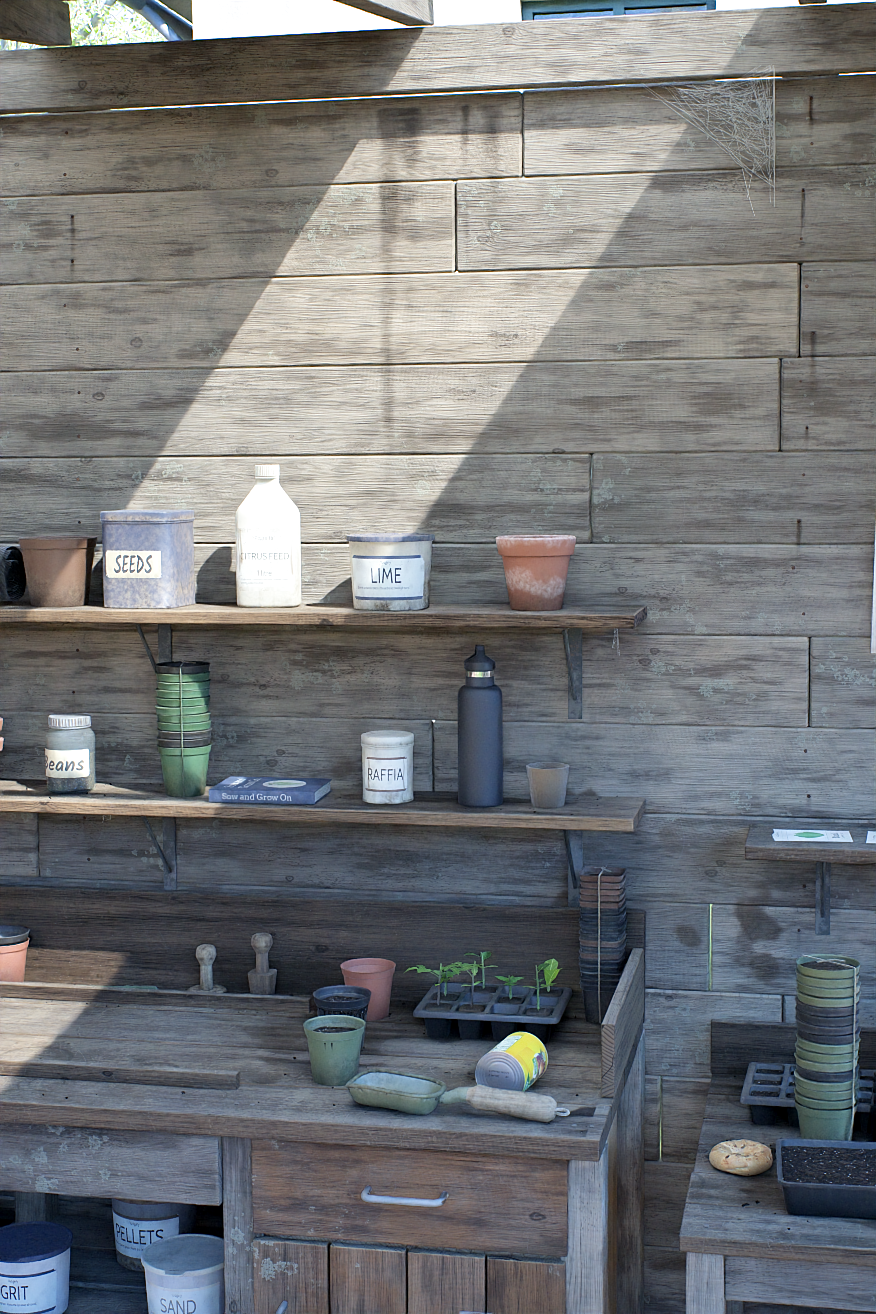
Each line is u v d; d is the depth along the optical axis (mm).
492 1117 2655
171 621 3078
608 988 3075
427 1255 2649
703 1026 3170
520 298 3110
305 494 3218
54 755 3207
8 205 3274
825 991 2694
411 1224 2649
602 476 3112
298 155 3162
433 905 3210
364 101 3130
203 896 3293
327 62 3095
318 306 3180
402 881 3251
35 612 3125
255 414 3221
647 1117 3206
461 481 3161
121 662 3316
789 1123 2886
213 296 3216
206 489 3253
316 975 3264
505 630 3170
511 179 3095
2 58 3207
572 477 3123
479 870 3221
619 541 3117
